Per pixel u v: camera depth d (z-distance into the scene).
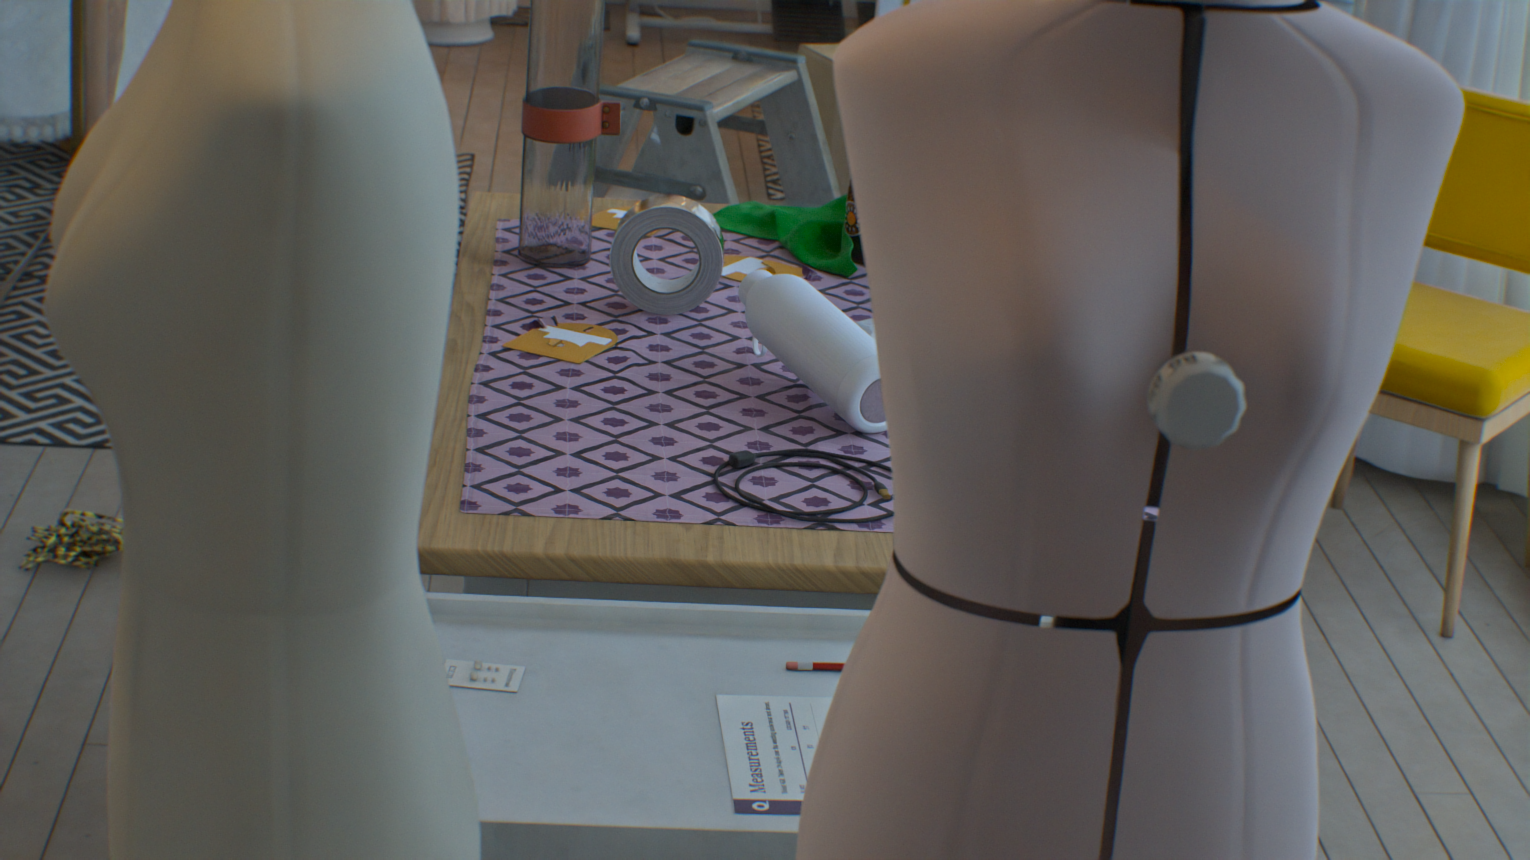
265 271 1.276
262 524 1.358
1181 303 1.579
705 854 2.013
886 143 1.387
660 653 2.340
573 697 2.245
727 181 4.015
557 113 3.136
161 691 1.408
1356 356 1.381
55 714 3.623
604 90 4.033
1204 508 1.426
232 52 1.251
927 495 1.453
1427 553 4.563
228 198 1.257
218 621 1.385
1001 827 1.485
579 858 2.007
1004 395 1.367
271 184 1.249
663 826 2.002
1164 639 1.460
